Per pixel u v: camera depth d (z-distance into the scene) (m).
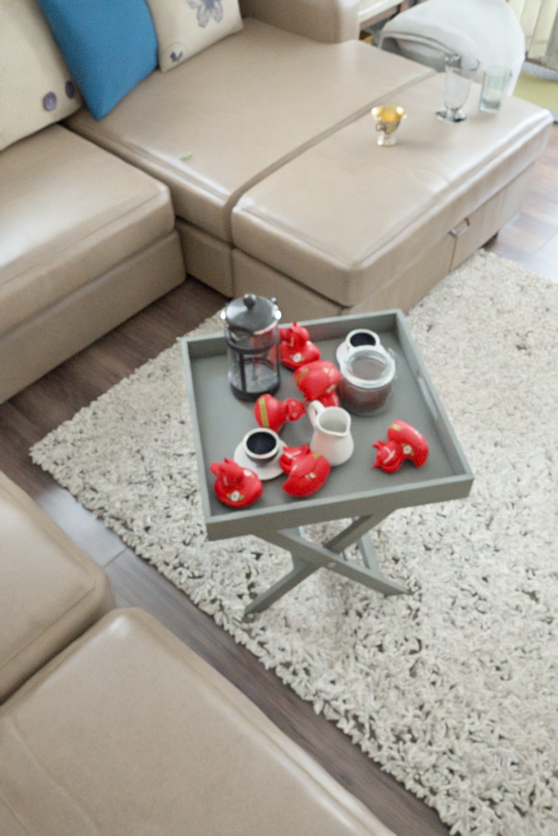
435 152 1.924
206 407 1.313
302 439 1.262
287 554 1.587
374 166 1.886
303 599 1.523
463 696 1.380
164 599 1.546
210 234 2.005
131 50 2.040
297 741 1.353
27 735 0.960
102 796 0.905
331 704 1.388
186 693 1.001
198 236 2.024
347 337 1.355
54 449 1.794
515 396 1.885
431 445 1.251
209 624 1.508
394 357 1.394
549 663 1.422
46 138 1.996
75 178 1.858
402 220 1.754
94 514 1.690
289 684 1.424
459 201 1.884
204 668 1.057
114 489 1.700
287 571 1.563
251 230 1.815
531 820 1.240
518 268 2.255
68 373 1.995
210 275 2.100
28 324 1.782
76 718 0.974
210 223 1.918
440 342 2.026
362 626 1.475
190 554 1.595
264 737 0.979
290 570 1.566
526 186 2.306
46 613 1.090
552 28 3.024
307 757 0.981
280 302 1.937
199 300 2.193
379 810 1.274
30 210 1.764
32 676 1.079
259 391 1.297
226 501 1.148
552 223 2.440
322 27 2.352
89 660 1.037
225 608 1.510
